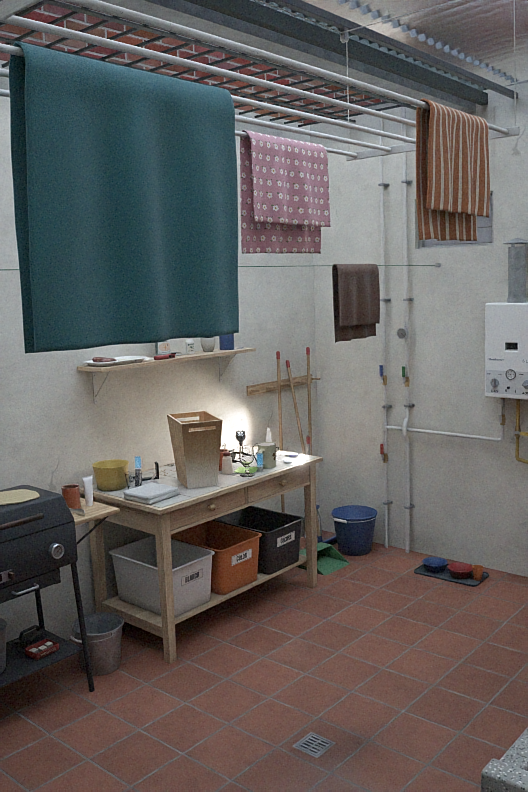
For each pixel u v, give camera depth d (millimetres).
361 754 2731
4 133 3283
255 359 4649
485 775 1272
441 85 3689
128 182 1627
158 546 3391
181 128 1748
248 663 3439
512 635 3602
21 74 1488
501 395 4111
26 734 2919
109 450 3848
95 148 1582
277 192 2461
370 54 3208
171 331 1786
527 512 4254
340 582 4339
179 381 4183
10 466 3425
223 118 1845
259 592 4239
